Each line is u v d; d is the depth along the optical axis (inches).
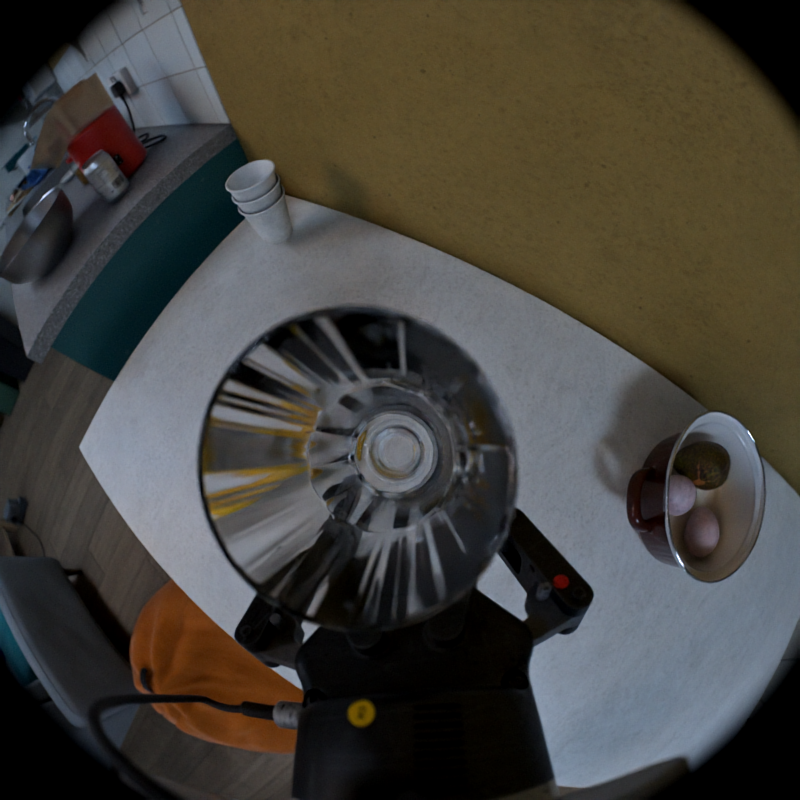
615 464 15.85
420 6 7.33
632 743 9.07
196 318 20.63
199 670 23.70
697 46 3.36
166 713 18.45
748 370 12.28
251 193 15.93
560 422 16.87
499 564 14.72
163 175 17.61
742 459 12.22
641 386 17.19
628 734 9.51
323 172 20.72
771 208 5.85
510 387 17.70
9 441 50.38
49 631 20.74
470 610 3.83
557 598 3.72
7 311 51.70
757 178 5.54
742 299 9.94
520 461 16.36
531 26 6.48
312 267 21.22
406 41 9.29
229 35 10.76
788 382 10.13
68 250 16.51
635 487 12.70
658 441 16.01
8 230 24.57
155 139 21.10
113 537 42.50
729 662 9.72
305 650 3.51
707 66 3.74
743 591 11.63
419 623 3.78
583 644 12.67
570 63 7.15
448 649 3.32
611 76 6.68
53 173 28.71
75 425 50.34
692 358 15.23
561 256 16.38
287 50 11.45
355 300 20.08
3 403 49.79
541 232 15.82
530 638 3.29
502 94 10.00
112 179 15.73
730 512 12.55
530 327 18.83
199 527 15.97
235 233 23.20
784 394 10.81
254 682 26.43
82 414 51.07
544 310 19.17
